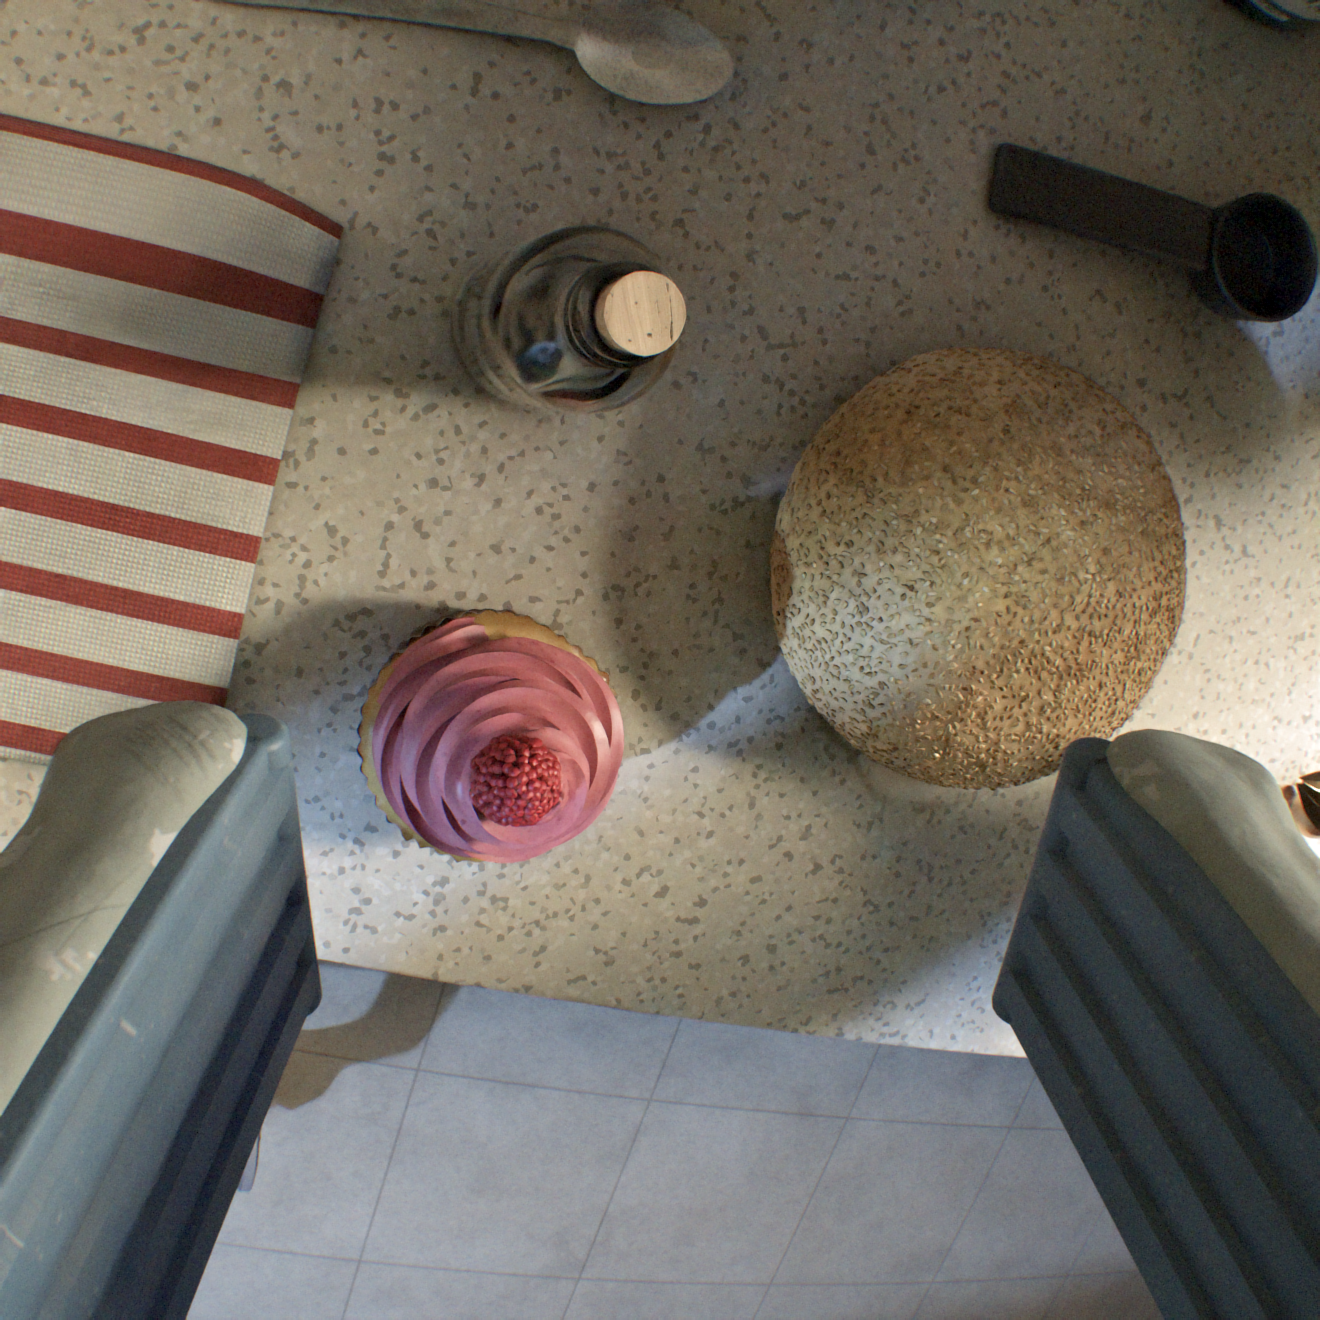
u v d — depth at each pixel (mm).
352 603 302
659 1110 1467
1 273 253
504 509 309
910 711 297
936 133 323
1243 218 355
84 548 275
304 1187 1336
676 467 322
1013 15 321
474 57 279
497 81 282
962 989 397
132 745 61
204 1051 56
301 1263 1359
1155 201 332
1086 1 328
